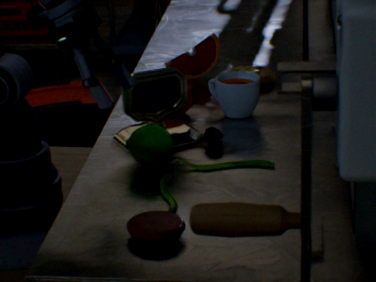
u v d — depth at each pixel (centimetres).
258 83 144.7
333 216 120.8
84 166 131.5
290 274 102.4
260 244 108.9
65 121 294.0
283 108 149.9
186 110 147.7
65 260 107.0
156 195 122.1
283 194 120.9
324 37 195.9
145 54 179.5
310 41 193.6
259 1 214.5
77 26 123.1
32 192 138.6
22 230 141.2
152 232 108.9
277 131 141.0
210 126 143.8
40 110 291.1
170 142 128.9
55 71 460.6
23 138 137.8
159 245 109.6
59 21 123.3
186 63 163.4
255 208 71.4
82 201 121.2
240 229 71.2
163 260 106.3
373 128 63.9
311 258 111.0
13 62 136.8
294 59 173.4
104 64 505.3
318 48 188.9
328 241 114.7
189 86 155.9
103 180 126.9
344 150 64.8
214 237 110.9
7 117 136.9
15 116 137.1
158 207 118.8
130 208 118.8
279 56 175.4
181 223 110.6
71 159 177.7
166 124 140.9
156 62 174.6
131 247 109.4
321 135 146.3
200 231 71.8
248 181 125.0
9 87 134.8
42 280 104.0
